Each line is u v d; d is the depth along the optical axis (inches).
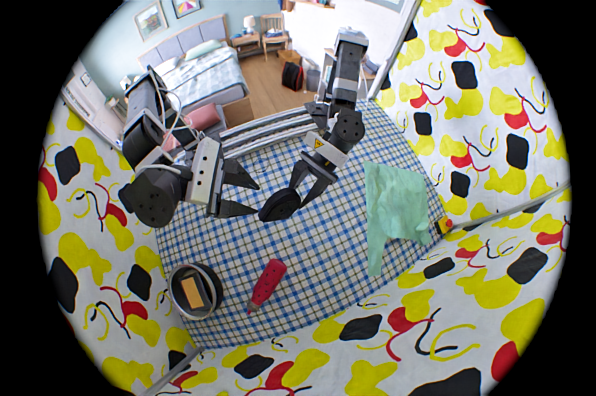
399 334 9.52
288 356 12.42
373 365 7.34
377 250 21.74
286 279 20.50
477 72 8.03
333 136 11.67
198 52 54.41
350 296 20.19
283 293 19.88
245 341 17.02
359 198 24.58
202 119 41.50
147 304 11.78
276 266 18.14
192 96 44.65
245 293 19.44
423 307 11.07
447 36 8.21
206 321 17.31
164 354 8.62
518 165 7.57
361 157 26.84
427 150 25.06
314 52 63.65
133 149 5.48
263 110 70.04
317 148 11.26
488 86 7.64
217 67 51.16
